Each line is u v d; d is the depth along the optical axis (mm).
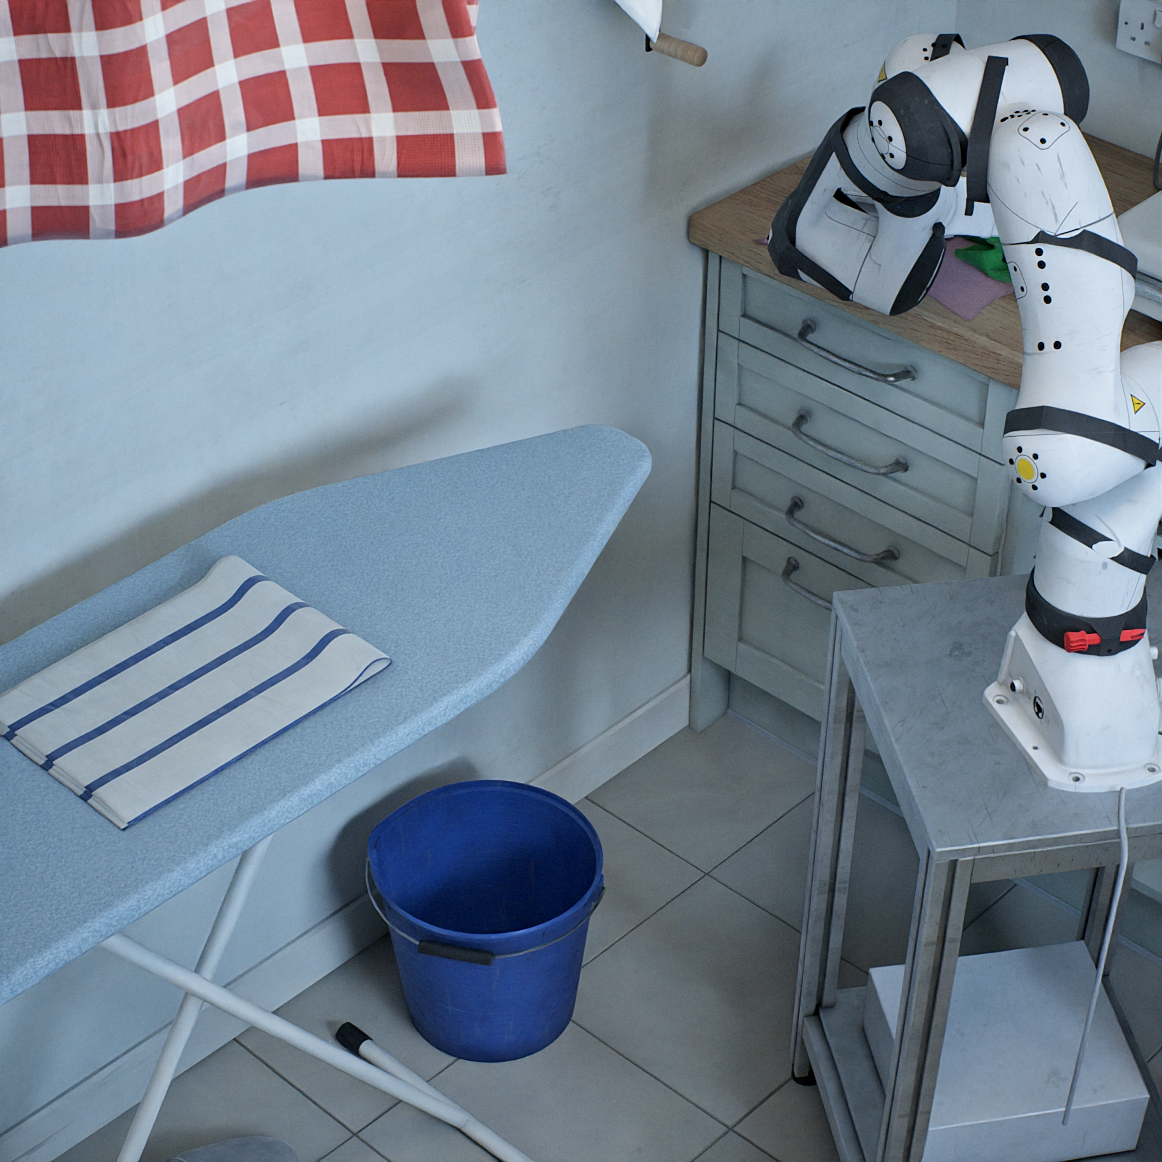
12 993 1935
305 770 2141
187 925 2877
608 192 2874
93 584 2509
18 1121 2791
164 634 2288
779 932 3200
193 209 974
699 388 3202
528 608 2336
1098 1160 2682
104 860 2043
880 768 3376
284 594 2324
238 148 972
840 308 2880
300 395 2625
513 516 2461
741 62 2958
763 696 3490
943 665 2442
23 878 2023
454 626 2312
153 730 2175
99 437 2424
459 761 3161
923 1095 2440
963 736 2352
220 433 2556
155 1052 2919
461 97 973
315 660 2256
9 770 2136
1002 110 2157
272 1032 2508
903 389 2930
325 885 3056
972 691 2408
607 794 3425
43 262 2266
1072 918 3216
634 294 3003
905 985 2373
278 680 2235
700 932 3200
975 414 2866
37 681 2228
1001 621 2502
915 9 3197
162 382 2458
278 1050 3021
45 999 2735
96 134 923
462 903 3134
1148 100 3111
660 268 3020
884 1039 2753
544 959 2890
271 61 965
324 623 2287
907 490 2997
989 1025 2725
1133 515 2236
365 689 2235
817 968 2842
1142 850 2271
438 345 2764
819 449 3010
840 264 2557
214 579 2350
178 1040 2494
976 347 2752
